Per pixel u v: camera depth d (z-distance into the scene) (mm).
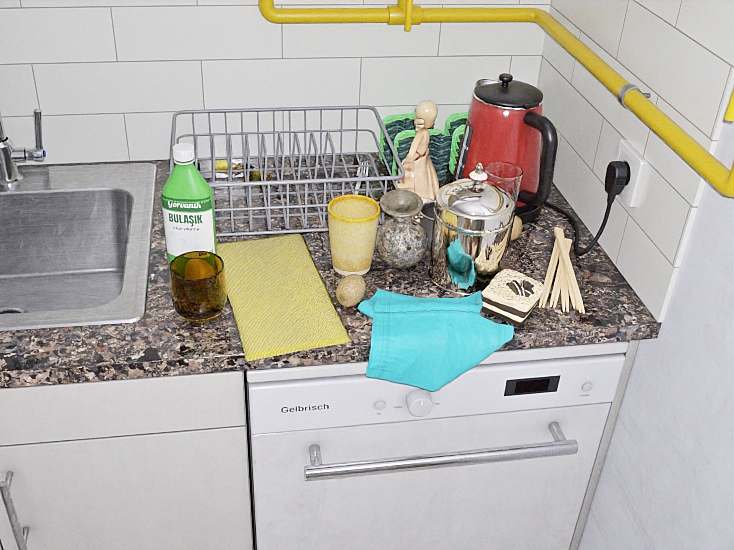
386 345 1169
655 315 1248
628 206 1291
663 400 1254
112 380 1174
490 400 1306
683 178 1149
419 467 1281
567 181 1541
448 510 1449
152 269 1298
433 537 1485
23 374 1093
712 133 1073
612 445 1436
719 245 1087
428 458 1283
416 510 1434
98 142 1571
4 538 1317
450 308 1200
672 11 1148
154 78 1520
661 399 1260
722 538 1116
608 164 1300
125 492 1305
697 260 1141
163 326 1180
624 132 1310
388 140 1453
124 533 1358
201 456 1289
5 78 1472
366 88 1603
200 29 1484
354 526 1429
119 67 1497
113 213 1530
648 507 1319
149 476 1294
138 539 1372
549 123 1338
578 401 1343
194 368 1137
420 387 1209
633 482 1366
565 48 1408
